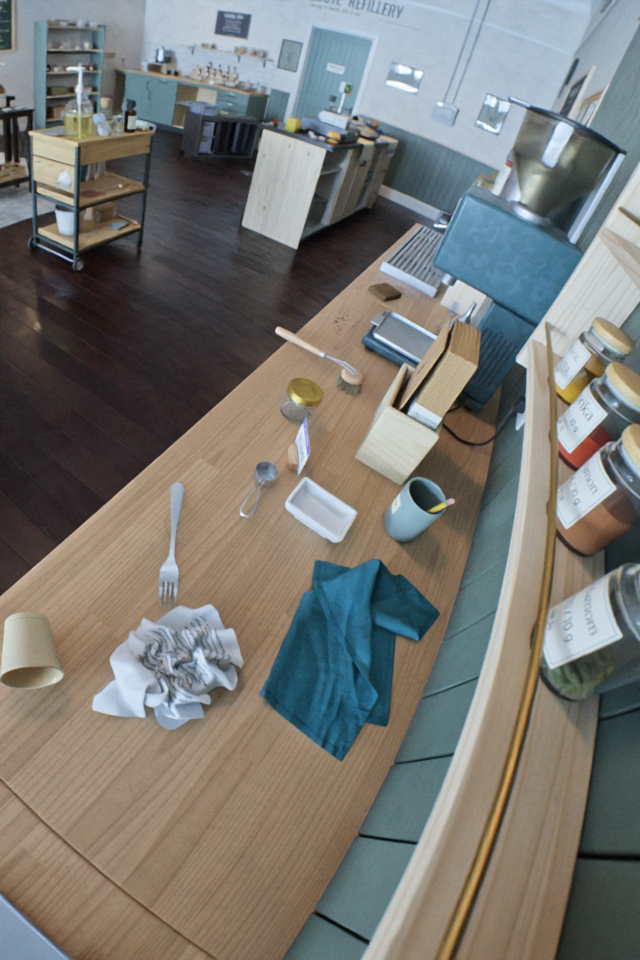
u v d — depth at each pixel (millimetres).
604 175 529
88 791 386
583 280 467
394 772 399
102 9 5254
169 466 696
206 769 414
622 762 162
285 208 3388
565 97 2322
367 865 305
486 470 775
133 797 387
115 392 2094
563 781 176
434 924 132
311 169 3056
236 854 352
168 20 5711
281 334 972
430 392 612
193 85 5692
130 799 385
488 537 593
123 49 6052
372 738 443
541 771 181
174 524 616
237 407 804
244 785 404
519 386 834
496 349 779
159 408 2056
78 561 571
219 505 657
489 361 802
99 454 1837
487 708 211
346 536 642
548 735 196
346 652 517
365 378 917
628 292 429
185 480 681
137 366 2238
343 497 692
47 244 3071
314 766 421
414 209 5332
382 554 626
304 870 340
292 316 2761
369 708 466
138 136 2521
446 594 585
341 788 403
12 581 1424
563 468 368
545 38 3096
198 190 4298
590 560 292
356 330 1048
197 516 640
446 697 419
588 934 109
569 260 594
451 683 430
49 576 551
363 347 1000
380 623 540
